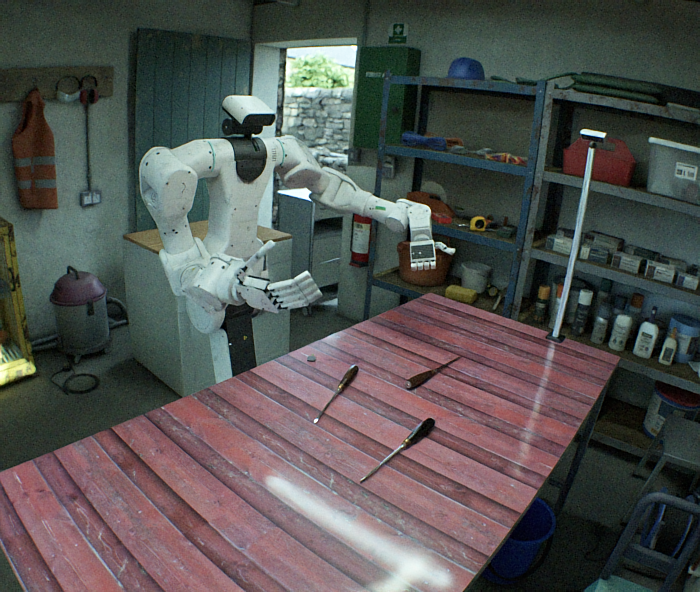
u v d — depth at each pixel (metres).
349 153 3.345
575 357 1.600
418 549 0.826
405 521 0.892
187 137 3.434
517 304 2.448
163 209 1.178
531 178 2.240
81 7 2.531
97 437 1.023
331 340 1.599
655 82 2.104
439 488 0.985
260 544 0.810
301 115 9.909
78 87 2.701
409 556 0.810
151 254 2.449
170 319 2.462
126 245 2.640
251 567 0.758
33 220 2.766
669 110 1.764
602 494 2.053
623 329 2.203
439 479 1.012
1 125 2.404
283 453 1.058
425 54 2.852
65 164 2.837
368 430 1.164
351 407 1.251
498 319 1.867
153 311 2.579
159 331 2.585
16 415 2.213
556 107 2.471
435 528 0.877
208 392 1.255
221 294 1.025
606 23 2.161
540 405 1.308
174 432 1.082
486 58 2.630
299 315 3.754
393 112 2.933
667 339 2.104
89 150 2.923
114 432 1.050
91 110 2.860
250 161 1.309
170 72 3.123
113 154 3.099
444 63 2.795
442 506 0.935
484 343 1.660
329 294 3.883
